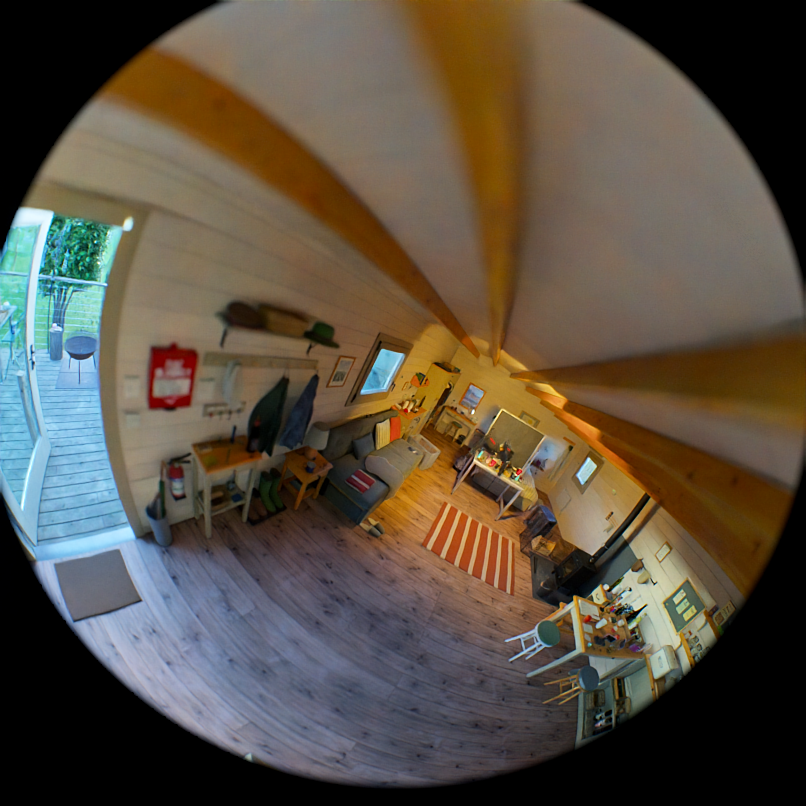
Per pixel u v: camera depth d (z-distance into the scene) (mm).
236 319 957
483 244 445
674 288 220
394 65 161
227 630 683
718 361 166
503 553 2704
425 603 1626
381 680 754
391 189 579
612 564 1830
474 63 76
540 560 2716
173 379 859
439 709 521
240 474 1710
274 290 1260
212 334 1040
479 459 3695
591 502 3422
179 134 180
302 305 1513
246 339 1259
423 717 443
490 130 156
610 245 296
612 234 269
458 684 773
